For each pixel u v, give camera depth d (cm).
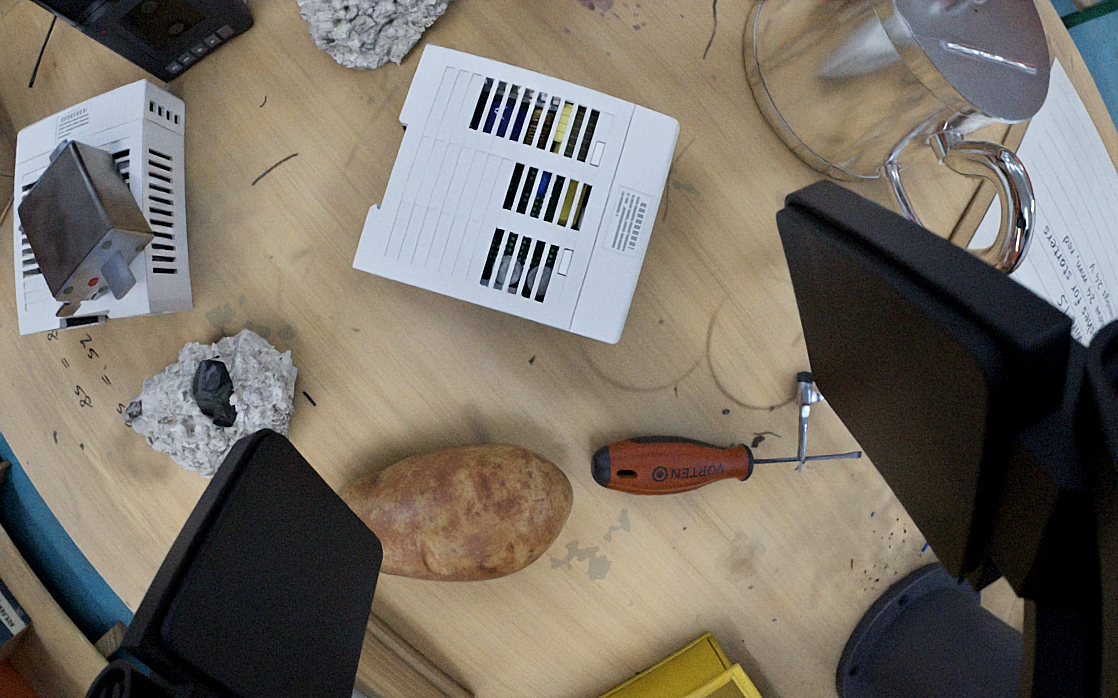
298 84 21.9
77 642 87.0
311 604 6.3
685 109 23.5
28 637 85.5
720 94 23.5
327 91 22.1
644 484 22.1
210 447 19.3
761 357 24.7
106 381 22.2
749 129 23.8
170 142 20.4
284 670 5.3
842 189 5.2
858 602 26.6
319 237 22.6
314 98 22.1
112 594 104.6
